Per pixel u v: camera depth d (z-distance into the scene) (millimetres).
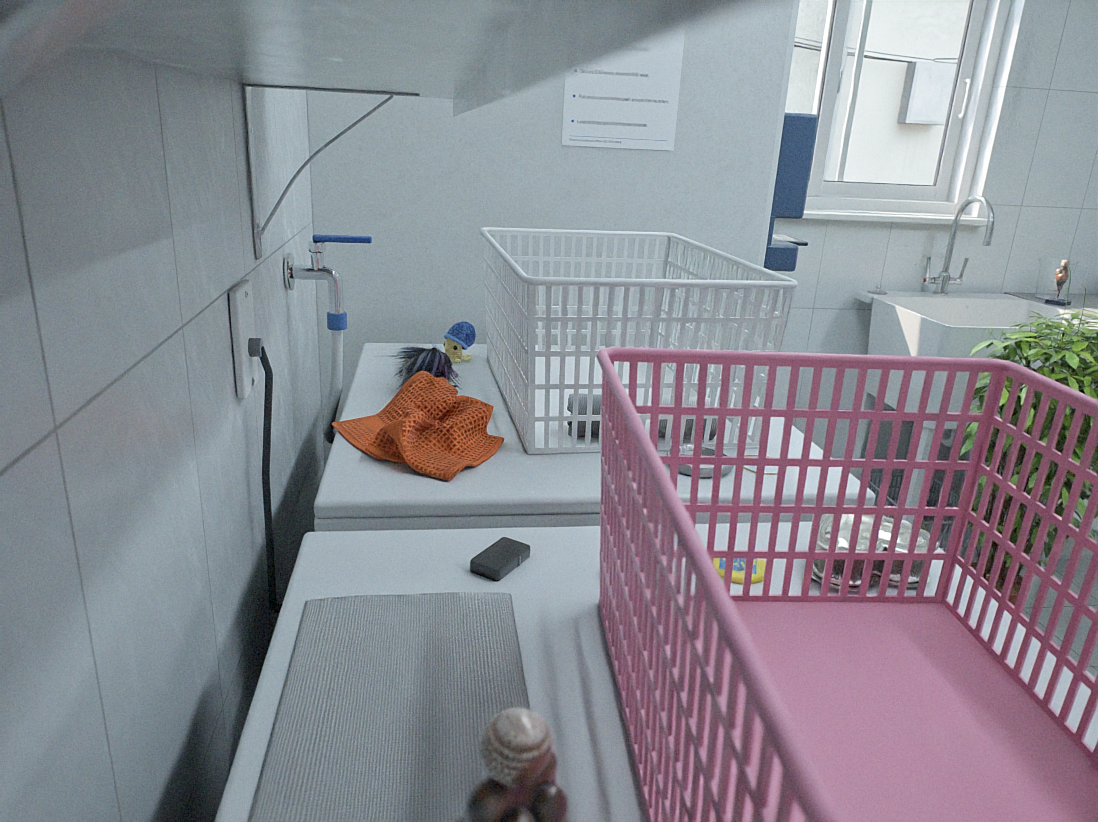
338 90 921
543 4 196
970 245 2994
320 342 1517
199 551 743
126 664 566
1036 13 2740
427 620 637
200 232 746
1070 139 2908
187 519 706
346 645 602
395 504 847
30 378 430
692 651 345
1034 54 2786
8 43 135
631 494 497
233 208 870
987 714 565
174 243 671
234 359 866
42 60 150
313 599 658
